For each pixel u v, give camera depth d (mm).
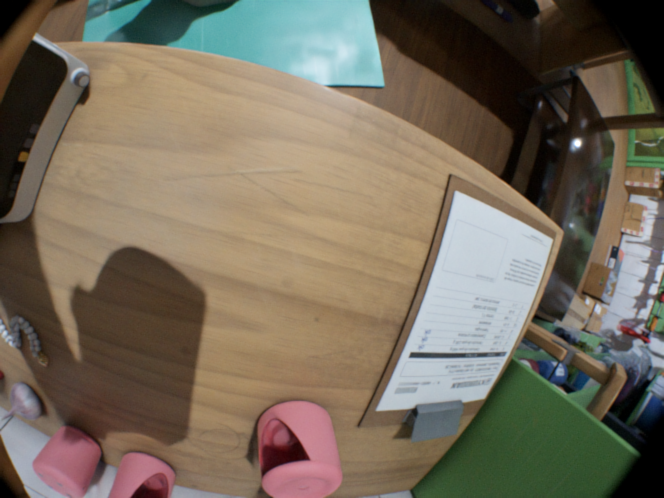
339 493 332
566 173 745
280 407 237
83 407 217
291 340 234
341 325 239
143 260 194
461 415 317
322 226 212
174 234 194
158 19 263
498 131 1108
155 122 168
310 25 312
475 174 224
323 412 245
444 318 253
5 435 167
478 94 1039
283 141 190
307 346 239
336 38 324
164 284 202
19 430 196
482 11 733
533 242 254
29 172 134
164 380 225
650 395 337
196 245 199
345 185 207
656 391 360
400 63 950
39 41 72
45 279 176
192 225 194
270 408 242
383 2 849
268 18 298
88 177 166
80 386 210
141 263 194
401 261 233
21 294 172
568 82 706
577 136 715
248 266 211
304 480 173
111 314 199
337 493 331
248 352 231
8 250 158
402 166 210
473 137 1095
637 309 1328
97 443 231
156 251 194
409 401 279
